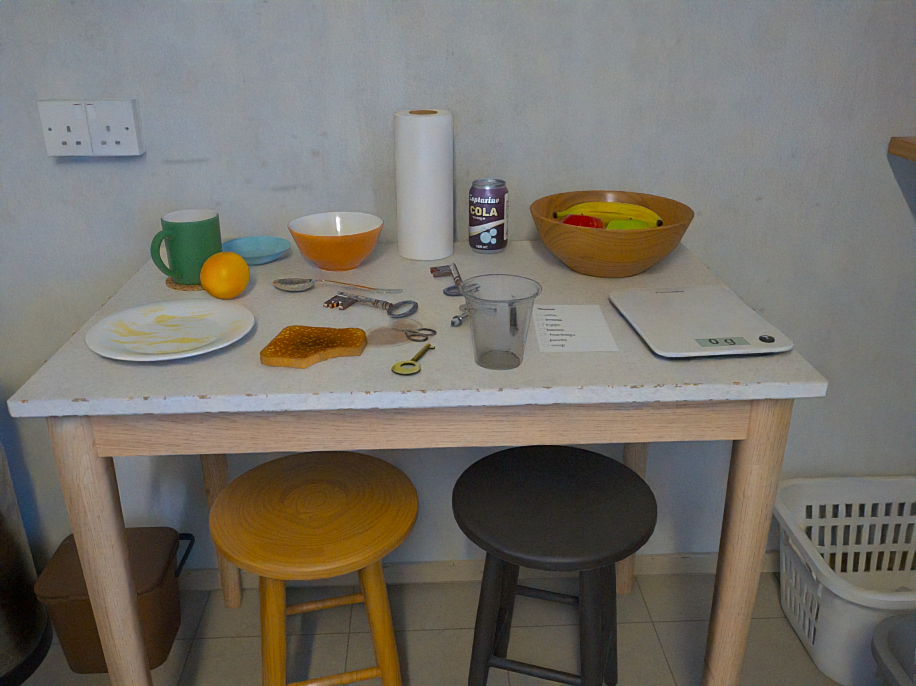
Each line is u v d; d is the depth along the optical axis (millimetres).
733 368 938
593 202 1284
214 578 1693
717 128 1385
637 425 956
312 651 1549
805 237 1470
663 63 1339
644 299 1098
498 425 947
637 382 906
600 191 1363
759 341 965
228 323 1042
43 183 1369
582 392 898
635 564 1729
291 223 1279
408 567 1705
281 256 1344
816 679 1482
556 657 1532
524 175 1402
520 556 1108
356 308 1121
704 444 1635
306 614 1641
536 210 1286
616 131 1379
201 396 878
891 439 1650
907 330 1554
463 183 1402
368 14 1288
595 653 1207
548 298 1155
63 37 1281
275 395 883
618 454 1635
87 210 1391
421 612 1645
